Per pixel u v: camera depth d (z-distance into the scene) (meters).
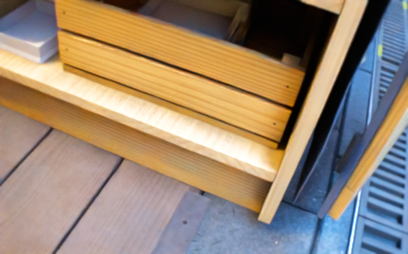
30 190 0.593
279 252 0.571
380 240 0.692
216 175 0.599
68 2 0.514
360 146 0.431
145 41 0.507
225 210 0.612
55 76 0.593
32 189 0.595
